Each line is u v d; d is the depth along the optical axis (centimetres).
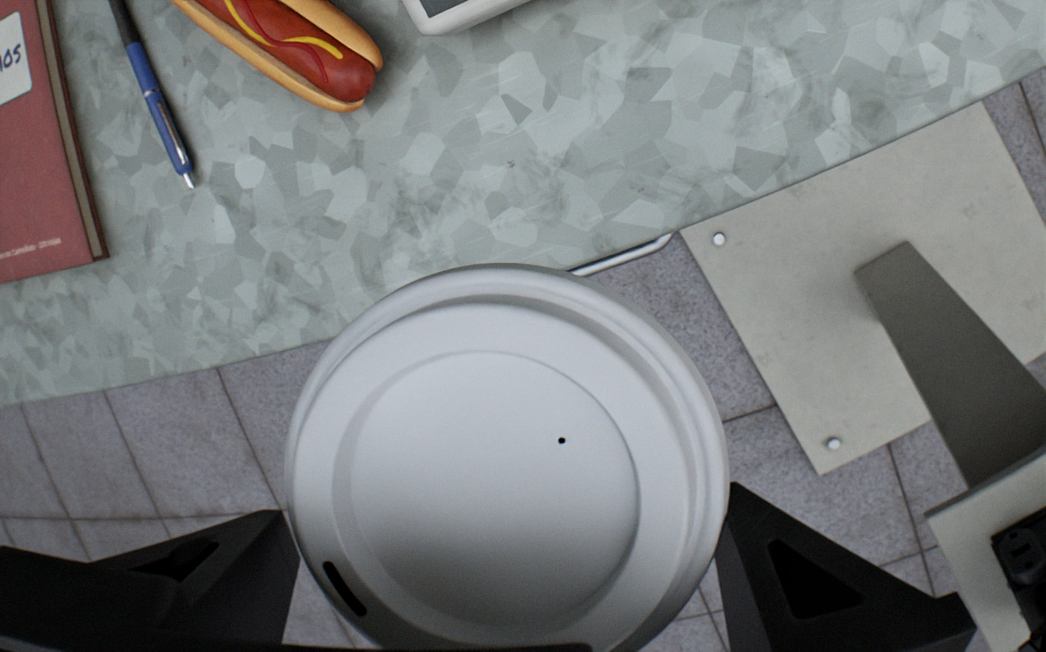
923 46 28.3
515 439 10.9
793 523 10.4
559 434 10.8
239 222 37.0
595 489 10.3
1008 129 99.1
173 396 139.1
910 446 98.6
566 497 10.3
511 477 10.7
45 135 39.7
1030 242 95.4
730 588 10.4
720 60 30.8
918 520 96.4
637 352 11.9
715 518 10.4
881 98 28.7
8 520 156.5
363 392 11.3
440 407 11.4
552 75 32.8
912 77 28.4
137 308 38.9
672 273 112.6
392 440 11.3
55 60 41.5
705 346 110.1
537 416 10.9
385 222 34.6
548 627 9.3
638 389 10.7
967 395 55.3
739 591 9.9
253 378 133.3
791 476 103.8
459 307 11.7
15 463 155.1
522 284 12.8
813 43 29.7
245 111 37.3
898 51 28.6
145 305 38.7
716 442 11.0
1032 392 49.0
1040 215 96.3
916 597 8.2
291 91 33.8
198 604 7.9
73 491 148.0
